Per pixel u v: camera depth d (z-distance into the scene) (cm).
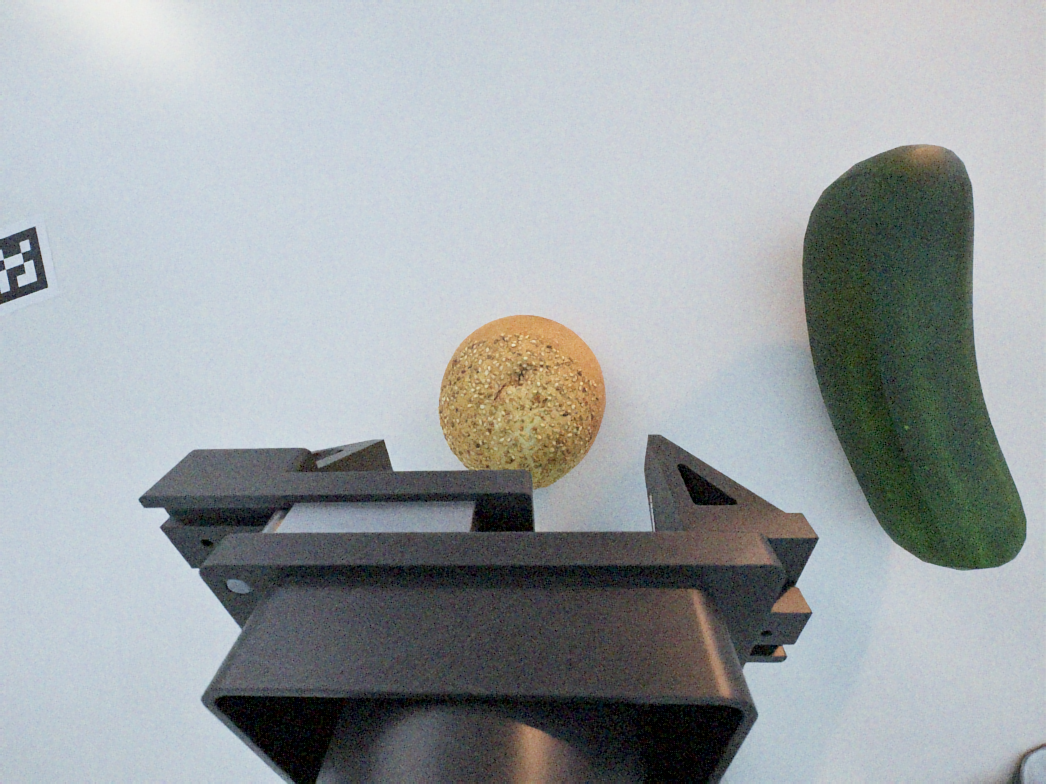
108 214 22.1
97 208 22.2
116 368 21.8
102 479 21.8
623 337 18.8
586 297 19.1
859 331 14.1
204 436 21.1
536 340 16.3
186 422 21.3
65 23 22.8
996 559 13.5
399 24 20.5
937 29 17.7
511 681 5.9
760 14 18.5
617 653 6.2
